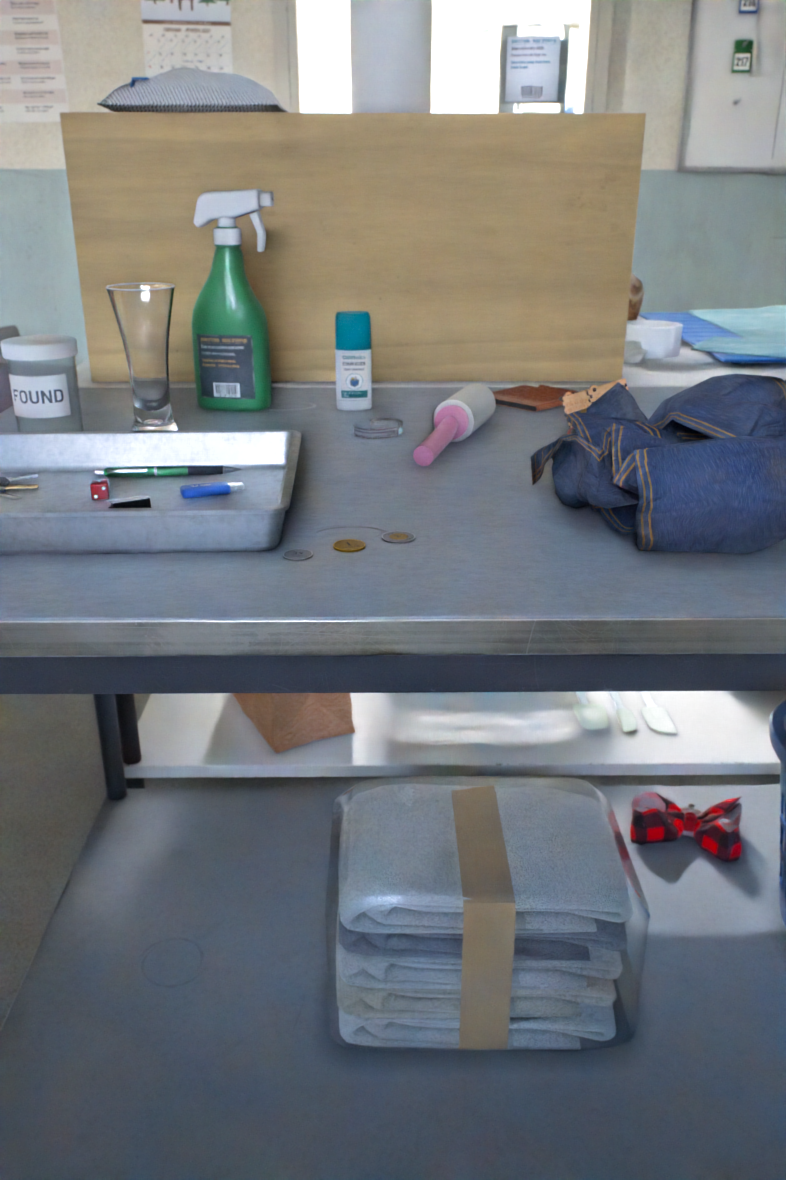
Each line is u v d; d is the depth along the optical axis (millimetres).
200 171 1318
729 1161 1009
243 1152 1018
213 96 1304
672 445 732
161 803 1586
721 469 724
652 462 721
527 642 673
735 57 3129
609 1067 1116
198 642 671
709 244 3377
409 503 899
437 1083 1096
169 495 908
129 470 955
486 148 1311
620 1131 1041
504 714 1850
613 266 1372
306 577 733
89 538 766
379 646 673
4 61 3136
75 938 1304
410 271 1371
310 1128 1044
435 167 1319
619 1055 1131
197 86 1304
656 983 1232
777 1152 1019
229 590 709
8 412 1246
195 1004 1200
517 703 1888
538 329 1404
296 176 1322
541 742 1758
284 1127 1045
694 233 3363
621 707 1855
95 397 1331
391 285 1378
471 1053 1134
